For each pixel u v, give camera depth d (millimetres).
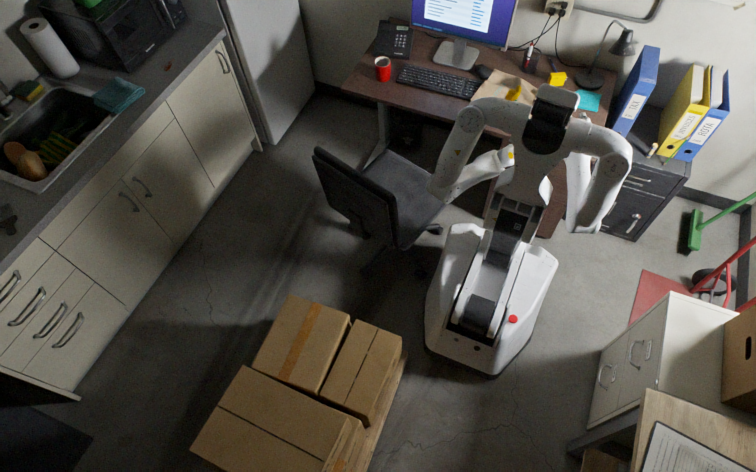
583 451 2121
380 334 2057
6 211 1775
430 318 2263
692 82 2065
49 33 2001
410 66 2378
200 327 2485
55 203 1791
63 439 2204
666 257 2656
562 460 2130
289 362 1967
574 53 2392
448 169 1586
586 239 2726
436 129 3189
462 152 1556
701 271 2442
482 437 2185
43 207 1782
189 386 2327
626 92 2201
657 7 2051
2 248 1691
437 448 2164
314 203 2888
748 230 2636
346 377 1963
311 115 3275
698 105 1994
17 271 1771
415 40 2522
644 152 2277
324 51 3057
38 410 2277
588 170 1673
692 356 1652
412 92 2317
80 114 2240
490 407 2254
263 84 2721
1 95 2049
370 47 2498
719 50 2111
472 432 2197
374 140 3147
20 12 2013
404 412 2248
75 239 1970
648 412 1397
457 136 1544
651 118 2392
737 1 1931
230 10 2270
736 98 2253
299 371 1947
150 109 2065
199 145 2507
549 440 2174
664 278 2581
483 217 2816
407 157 3066
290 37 2823
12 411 2274
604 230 2726
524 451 2151
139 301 2563
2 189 1830
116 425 2238
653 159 2254
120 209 2144
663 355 1656
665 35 2150
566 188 2314
